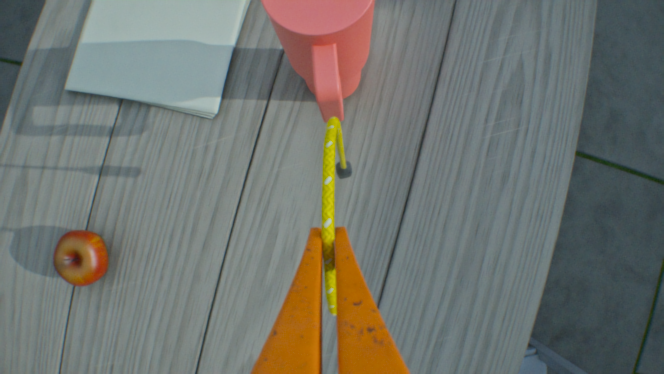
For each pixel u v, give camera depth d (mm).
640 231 1292
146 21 564
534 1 557
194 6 562
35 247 561
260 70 564
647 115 1310
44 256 560
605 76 1323
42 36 580
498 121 549
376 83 558
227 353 544
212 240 553
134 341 549
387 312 540
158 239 556
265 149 558
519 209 542
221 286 549
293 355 117
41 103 573
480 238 542
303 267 150
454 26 558
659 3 1331
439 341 536
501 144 547
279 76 562
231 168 558
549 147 545
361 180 551
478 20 558
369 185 551
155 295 552
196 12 561
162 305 551
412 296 540
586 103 1320
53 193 565
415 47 559
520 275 537
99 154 565
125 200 560
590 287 1288
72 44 577
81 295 555
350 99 558
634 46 1325
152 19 563
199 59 557
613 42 1328
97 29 566
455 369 533
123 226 558
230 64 566
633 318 1276
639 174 1306
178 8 563
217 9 561
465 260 541
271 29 567
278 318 130
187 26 561
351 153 554
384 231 547
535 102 549
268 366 114
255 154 558
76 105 571
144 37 562
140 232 557
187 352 546
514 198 543
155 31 562
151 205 559
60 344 552
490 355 532
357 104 557
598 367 1271
